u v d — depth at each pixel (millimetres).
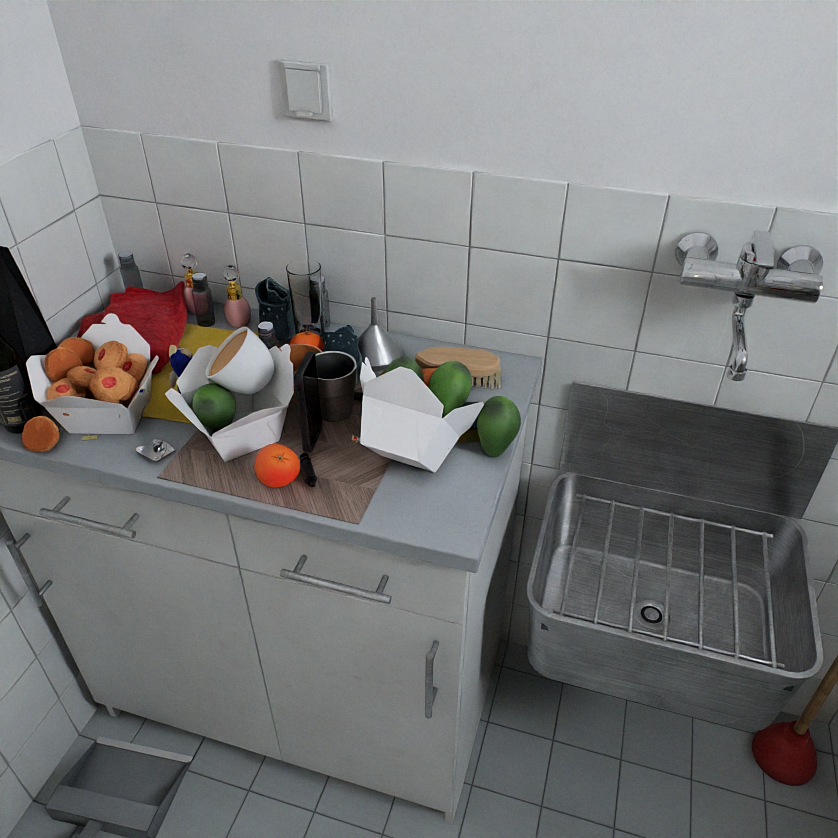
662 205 1133
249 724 1502
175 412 1210
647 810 1578
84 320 1401
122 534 1134
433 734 1311
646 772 1642
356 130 1210
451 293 1334
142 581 1286
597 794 1603
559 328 1313
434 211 1248
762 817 1569
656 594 1496
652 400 1333
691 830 1548
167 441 1155
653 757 1669
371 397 1033
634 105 1067
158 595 1299
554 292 1276
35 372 1131
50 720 1586
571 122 1106
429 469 1076
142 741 1687
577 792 1606
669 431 1362
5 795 1493
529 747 1684
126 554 1249
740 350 1019
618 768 1648
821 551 1439
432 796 1457
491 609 1481
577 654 1272
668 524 1490
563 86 1079
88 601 1387
